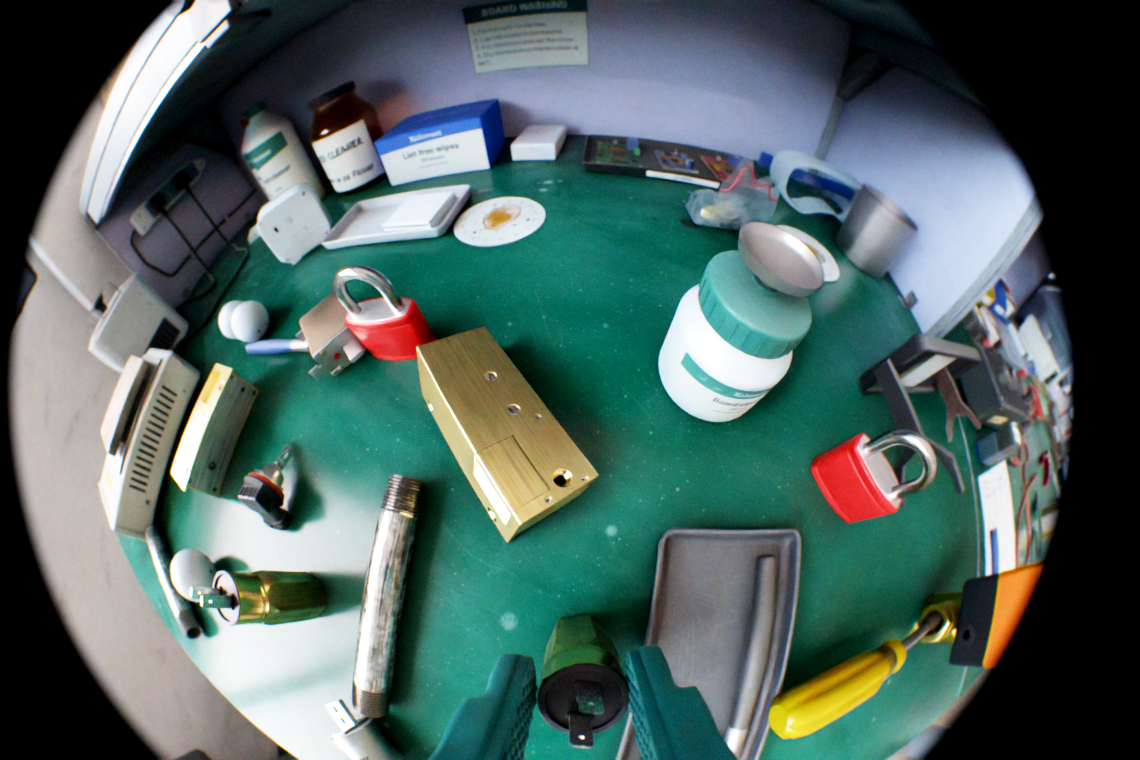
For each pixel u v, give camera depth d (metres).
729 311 0.108
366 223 0.304
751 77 0.230
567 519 0.149
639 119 0.348
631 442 0.164
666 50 0.237
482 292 0.226
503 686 0.057
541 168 0.326
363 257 0.272
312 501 0.160
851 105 0.175
